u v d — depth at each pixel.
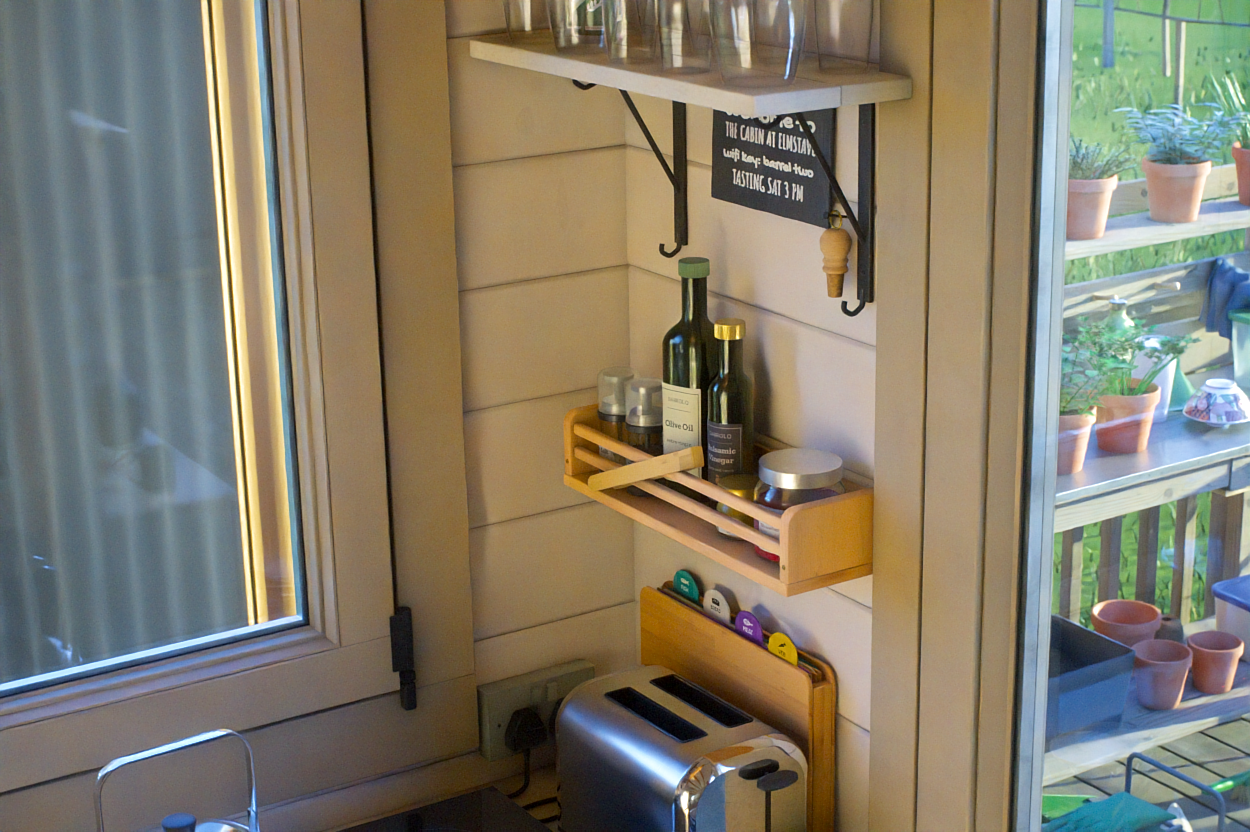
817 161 2.193
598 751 2.363
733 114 2.305
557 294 2.517
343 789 2.529
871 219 2.143
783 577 2.173
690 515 2.371
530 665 2.624
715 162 2.346
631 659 2.705
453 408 2.458
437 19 2.329
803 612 2.376
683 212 2.424
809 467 2.203
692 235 2.429
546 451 2.562
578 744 2.397
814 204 2.207
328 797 2.517
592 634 2.663
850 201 2.183
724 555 2.256
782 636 2.357
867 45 2.108
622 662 2.698
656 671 2.463
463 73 2.382
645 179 2.492
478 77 2.393
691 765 2.250
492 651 2.589
